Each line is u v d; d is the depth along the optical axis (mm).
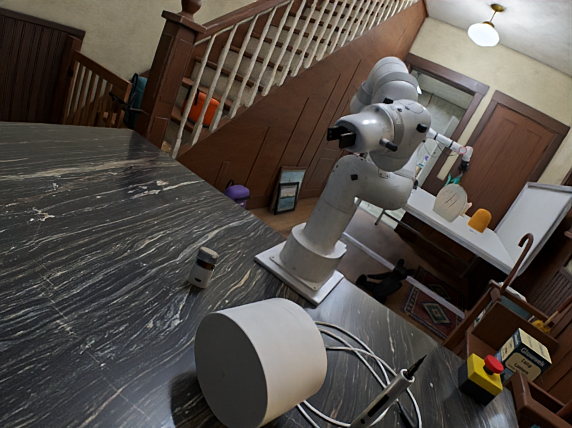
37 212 482
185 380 354
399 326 675
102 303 395
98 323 365
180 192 796
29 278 368
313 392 337
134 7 1828
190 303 472
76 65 1608
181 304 462
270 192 2827
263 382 275
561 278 1570
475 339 1309
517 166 3303
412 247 3827
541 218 2111
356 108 678
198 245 622
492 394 525
